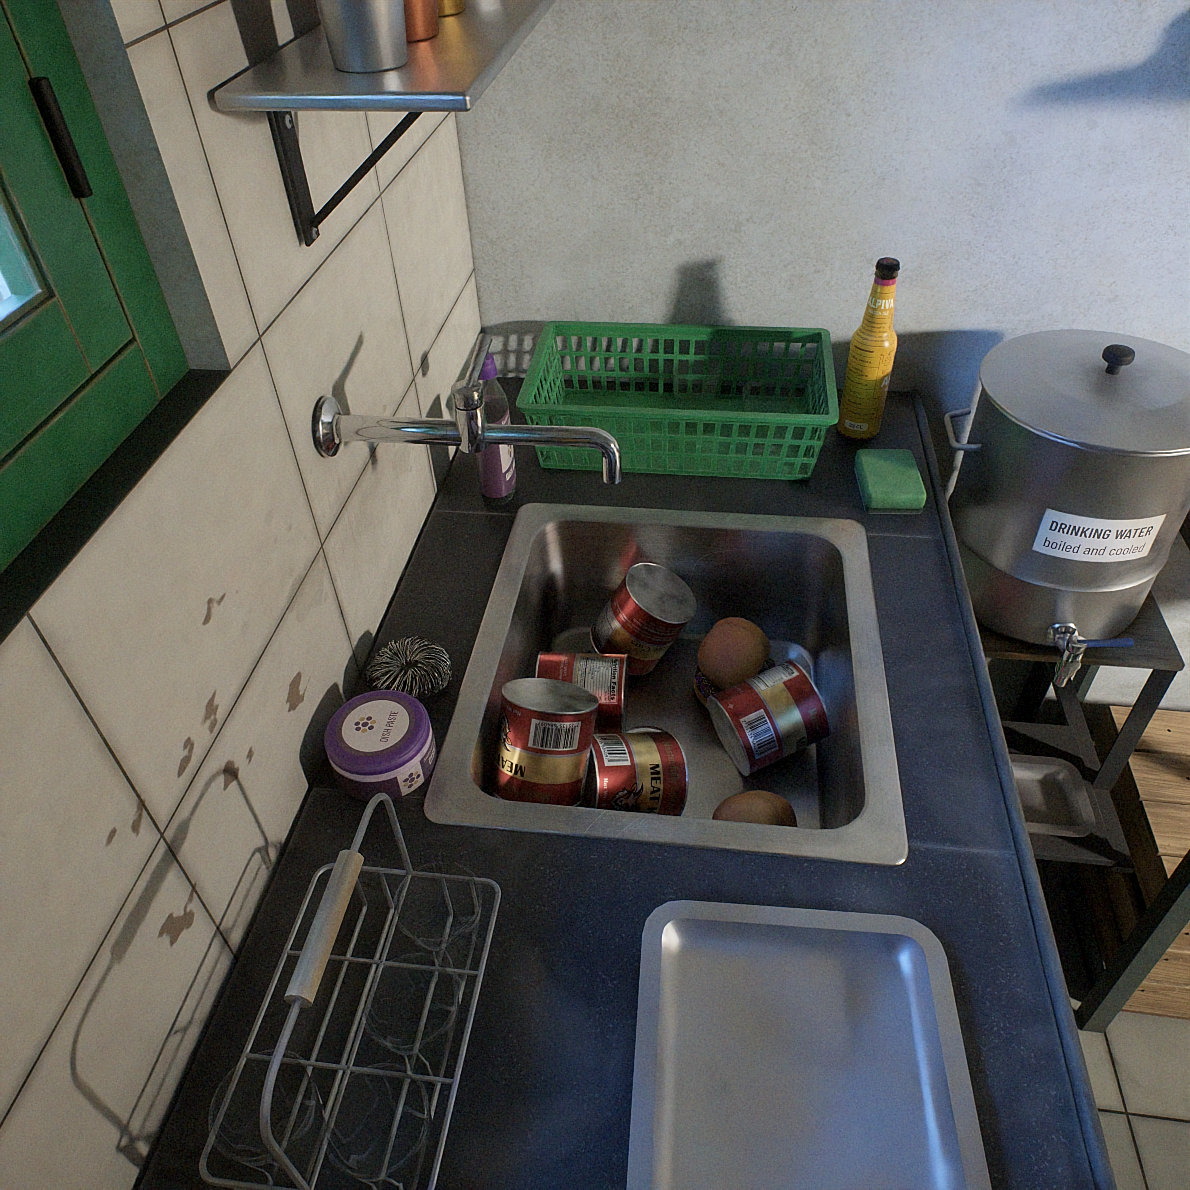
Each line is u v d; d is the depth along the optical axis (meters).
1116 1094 1.398
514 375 1.372
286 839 0.796
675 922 0.705
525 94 1.116
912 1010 0.665
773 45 1.048
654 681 1.140
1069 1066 0.635
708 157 1.136
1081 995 1.508
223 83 0.626
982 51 1.027
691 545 1.106
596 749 0.917
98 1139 0.565
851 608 0.975
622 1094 0.633
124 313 0.588
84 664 0.522
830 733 1.004
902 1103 0.622
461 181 1.184
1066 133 1.069
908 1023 0.660
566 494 1.146
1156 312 1.190
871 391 1.159
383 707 0.828
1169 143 1.063
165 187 0.576
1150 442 0.965
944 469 1.382
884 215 1.154
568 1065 0.648
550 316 1.302
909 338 1.255
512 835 0.786
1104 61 1.018
